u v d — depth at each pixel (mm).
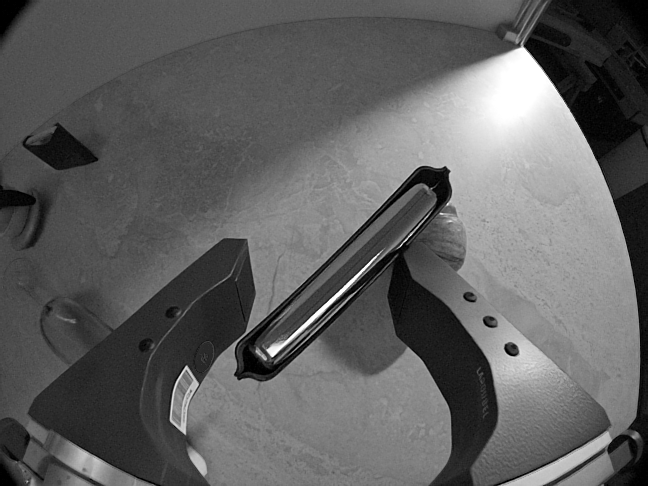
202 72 279
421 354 80
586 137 1296
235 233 229
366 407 197
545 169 254
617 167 935
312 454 187
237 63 281
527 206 241
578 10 1054
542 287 221
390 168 246
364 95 267
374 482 179
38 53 157
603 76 822
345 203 237
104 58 242
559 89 819
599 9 805
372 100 266
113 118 265
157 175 243
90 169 247
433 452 186
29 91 199
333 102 264
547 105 284
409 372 204
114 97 276
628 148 811
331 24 303
